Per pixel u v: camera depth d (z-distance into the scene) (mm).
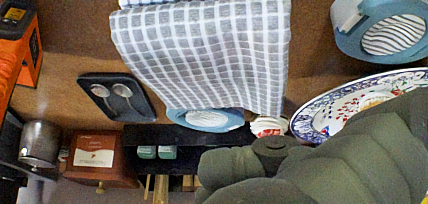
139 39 228
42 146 557
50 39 331
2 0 266
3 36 233
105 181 616
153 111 512
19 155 549
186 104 349
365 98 413
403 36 271
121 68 394
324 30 316
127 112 527
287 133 631
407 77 321
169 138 568
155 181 667
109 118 535
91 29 317
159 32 223
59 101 496
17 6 260
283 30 211
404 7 225
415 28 252
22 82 323
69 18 299
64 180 761
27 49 270
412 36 265
